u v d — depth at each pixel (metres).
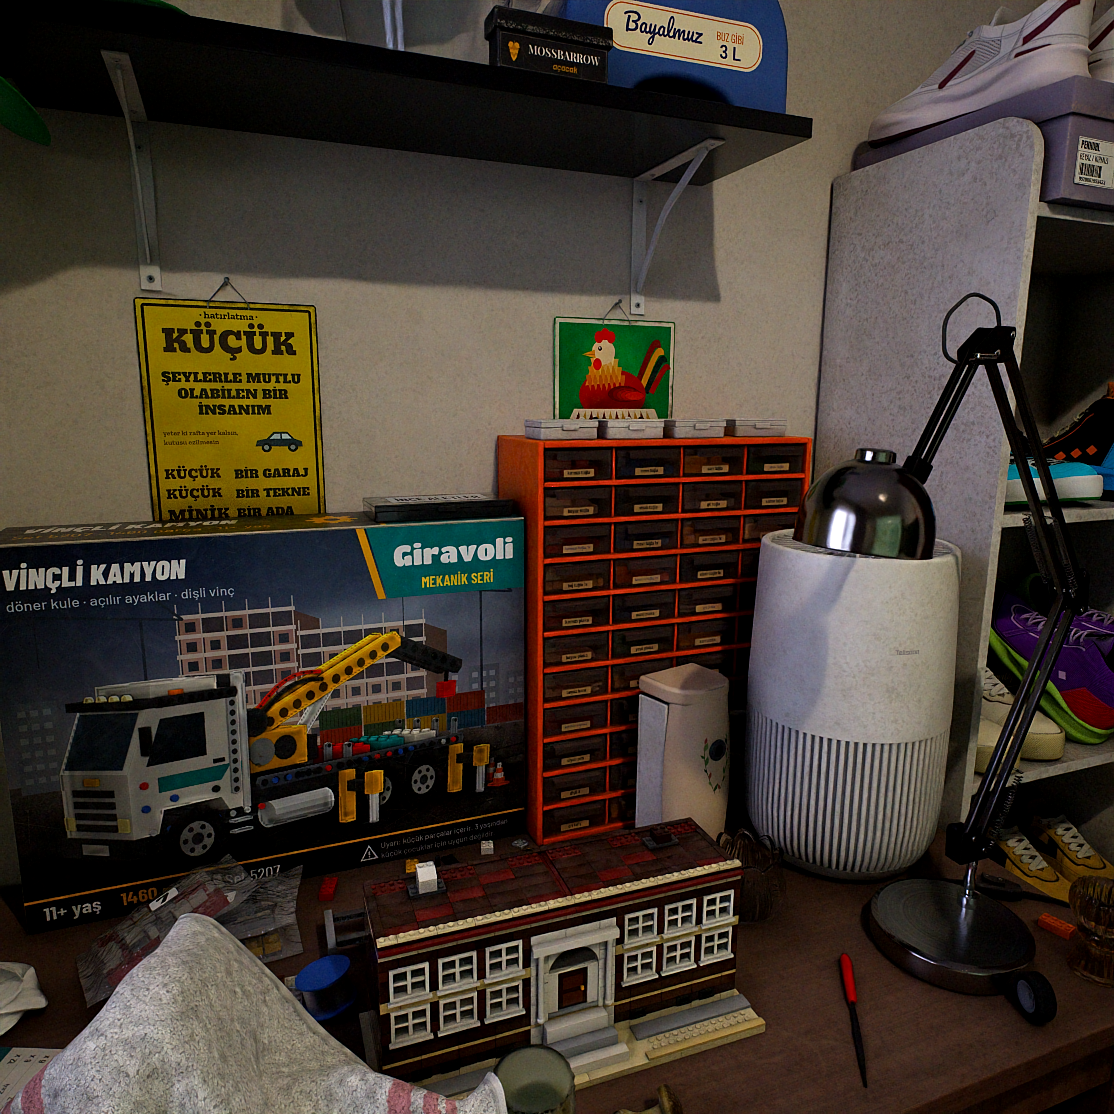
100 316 0.905
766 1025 0.754
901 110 1.114
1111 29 0.982
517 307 1.082
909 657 0.895
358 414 1.029
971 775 1.069
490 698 1.025
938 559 0.891
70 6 0.655
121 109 0.853
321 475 1.022
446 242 1.032
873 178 1.145
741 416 1.244
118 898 0.899
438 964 0.657
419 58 0.760
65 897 0.878
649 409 1.178
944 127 1.056
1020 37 0.975
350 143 0.962
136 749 0.878
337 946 0.818
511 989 0.737
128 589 0.846
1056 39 0.947
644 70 0.887
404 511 0.954
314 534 0.907
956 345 1.033
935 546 0.990
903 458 1.127
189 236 0.924
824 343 1.260
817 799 0.945
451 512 0.977
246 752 0.923
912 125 1.095
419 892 0.703
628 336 1.145
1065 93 0.907
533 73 0.801
